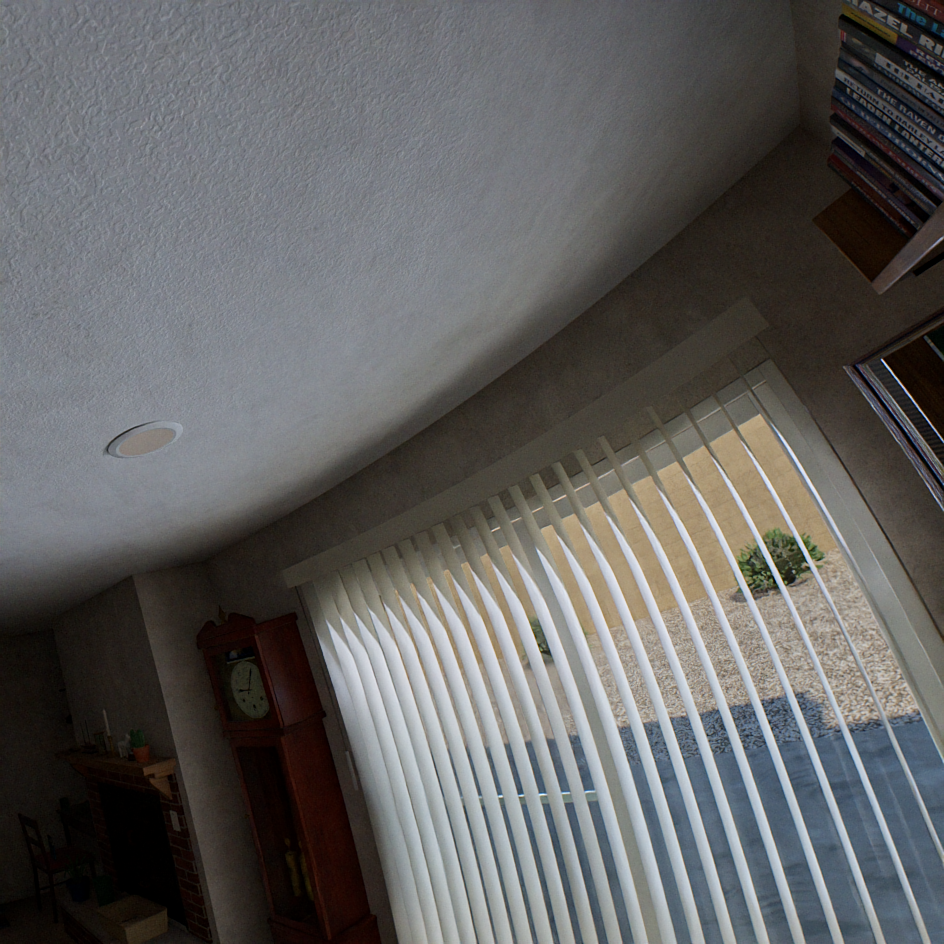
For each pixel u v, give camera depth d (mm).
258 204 628
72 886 2799
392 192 633
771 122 492
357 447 1685
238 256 713
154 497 1642
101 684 3229
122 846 2949
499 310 1003
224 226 656
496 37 417
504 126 534
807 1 254
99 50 429
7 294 706
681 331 844
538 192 656
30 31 405
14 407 975
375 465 1923
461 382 1367
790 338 580
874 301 402
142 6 395
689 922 488
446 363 1208
